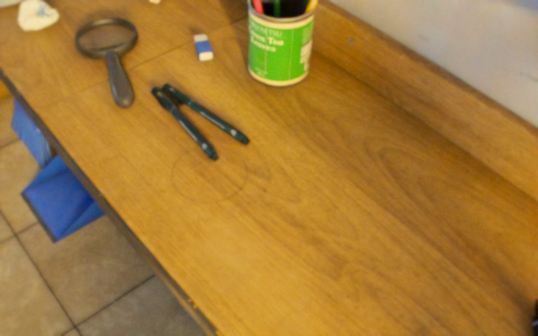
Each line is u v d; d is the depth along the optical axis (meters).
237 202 0.541
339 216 0.534
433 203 0.549
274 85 0.660
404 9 0.596
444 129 0.612
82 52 0.688
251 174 0.567
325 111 0.638
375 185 0.563
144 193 0.544
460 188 0.564
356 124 0.625
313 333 0.448
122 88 0.626
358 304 0.468
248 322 0.453
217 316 0.456
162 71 0.679
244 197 0.546
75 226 1.666
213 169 0.570
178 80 0.668
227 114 0.628
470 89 0.567
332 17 0.666
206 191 0.549
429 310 0.466
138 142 0.592
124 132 0.602
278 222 0.526
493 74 0.546
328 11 0.666
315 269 0.491
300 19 0.598
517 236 0.524
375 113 0.639
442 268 0.496
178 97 0.635
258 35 0.619
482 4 0.517
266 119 0.625
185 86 0.660
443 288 0.481
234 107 0.637
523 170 0.551
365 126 0.623
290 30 0.604
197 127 0.612
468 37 0.548
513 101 0.542
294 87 0.666
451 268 0.496
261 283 0.479
